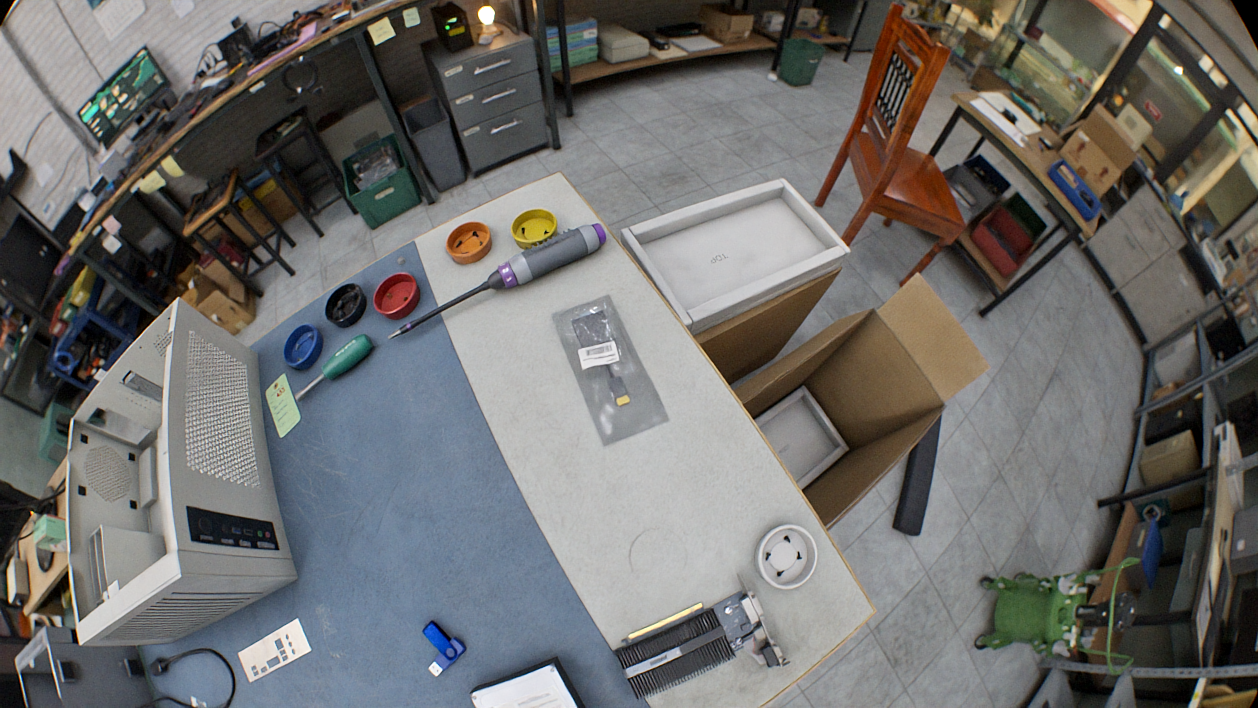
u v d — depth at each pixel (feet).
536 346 1.618
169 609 0.707
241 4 2.583
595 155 5.857
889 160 3.234
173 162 2.312
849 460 3.389
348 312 1.671
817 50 6.627
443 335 1.631
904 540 3.558
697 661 1.125
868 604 1.194
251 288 4.605
